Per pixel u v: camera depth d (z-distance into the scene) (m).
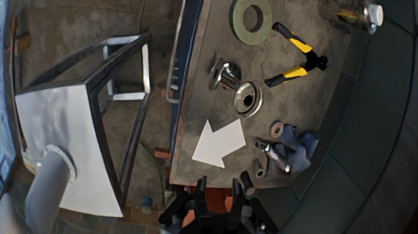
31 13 0.662
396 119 0.216
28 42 0.732
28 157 1.039
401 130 0.196
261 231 0.156
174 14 1.079
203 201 0.182
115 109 1.247
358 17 0.200
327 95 0.414
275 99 0.378
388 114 0.246
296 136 0.445
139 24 1.039
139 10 1.012
